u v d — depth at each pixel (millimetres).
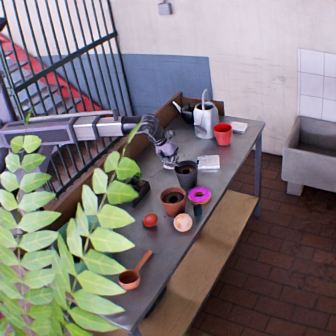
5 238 717
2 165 1510
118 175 590
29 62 2428
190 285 1928
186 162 1723
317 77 2448
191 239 1437
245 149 1886
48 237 689
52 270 688
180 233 1474
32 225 698
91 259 597
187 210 1579
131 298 1245
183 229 1442
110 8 3038
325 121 2619
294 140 2642
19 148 725
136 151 1973
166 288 1936
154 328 1734
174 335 1683
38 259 692
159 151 1408
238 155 1852
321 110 2599
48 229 1492
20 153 1504
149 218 1487
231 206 2387
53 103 2754
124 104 3588
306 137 2796
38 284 692
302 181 2487
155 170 1858
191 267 2030
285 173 2531
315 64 2391
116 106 3489
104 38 3071
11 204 715
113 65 3312
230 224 2256
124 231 1533
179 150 1974
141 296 1247
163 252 1404
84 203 635
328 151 2719
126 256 1416
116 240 576
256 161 2242
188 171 1713
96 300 589
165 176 1804
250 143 1924
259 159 2219
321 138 2717
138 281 1259
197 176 1763
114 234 577
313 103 2604
